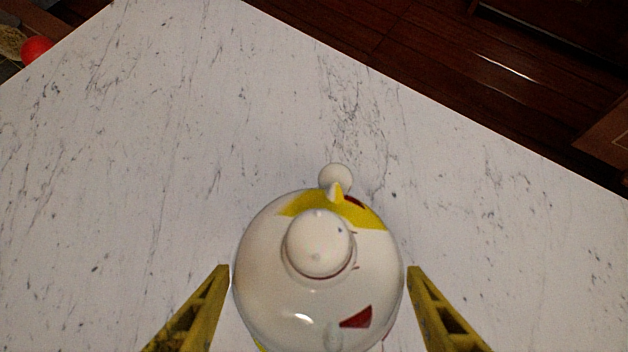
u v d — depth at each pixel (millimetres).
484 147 350
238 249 139
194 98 362
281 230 133
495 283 297
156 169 328
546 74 1352
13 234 300
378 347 155
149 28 398
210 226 308
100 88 363
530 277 300
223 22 405
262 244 132
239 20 407
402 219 317
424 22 1442
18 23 719
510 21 1454
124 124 347
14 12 745
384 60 1354
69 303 280
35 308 278
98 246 298
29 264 291
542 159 346
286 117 356
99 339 270
